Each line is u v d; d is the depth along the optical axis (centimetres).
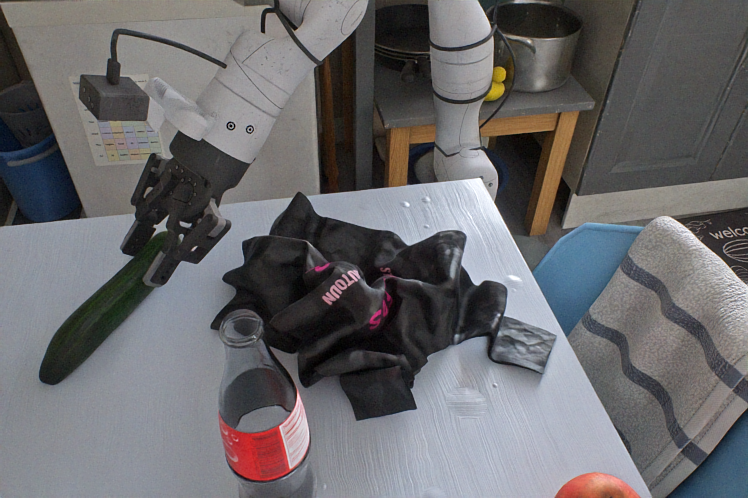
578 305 73.6
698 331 56.7
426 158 193.9
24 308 63.3
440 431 53.6
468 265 68.6
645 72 151.6
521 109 151.2
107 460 51.4
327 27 56.3
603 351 69.1
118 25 117.9
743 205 195.3
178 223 60.6
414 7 177.3
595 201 182.1
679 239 59.1
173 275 66.9
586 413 55.2
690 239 58.8
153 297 64.5
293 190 151.1
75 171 137.2
